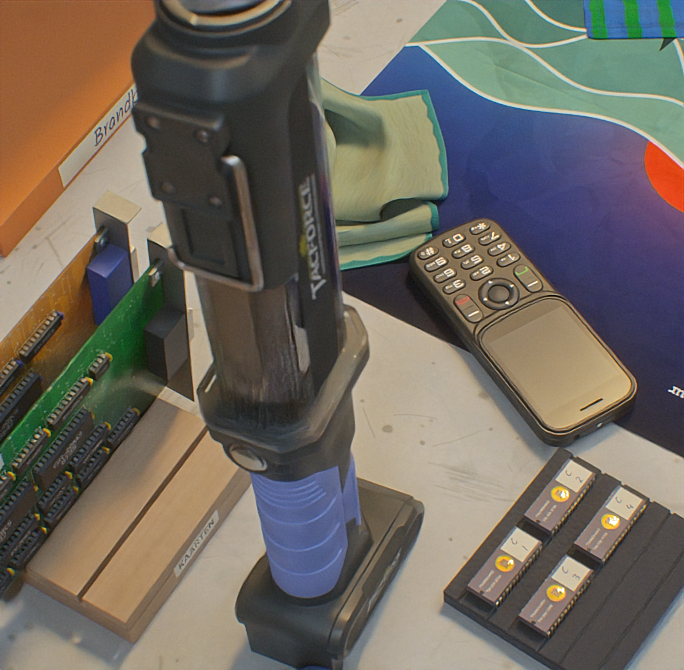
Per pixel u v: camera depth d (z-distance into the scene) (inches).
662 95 33.17
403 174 30.91
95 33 34.51
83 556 26.25
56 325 25.64
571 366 28.31
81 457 26.01
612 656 24.90
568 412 27.70
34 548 25.85
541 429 27.61
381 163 31.16
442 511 27.29
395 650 25.70
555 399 27.89
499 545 26.08
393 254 30.84
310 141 17.29
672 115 32.78
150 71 15.31
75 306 26.32
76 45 34.31
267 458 20.17
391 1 35.71
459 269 29.94
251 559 26.98
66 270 25.38
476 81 33.81
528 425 28.08
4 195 31.62
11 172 32.01
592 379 28.10
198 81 15.13
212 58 15.13
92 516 26.74
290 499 21.87
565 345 28.61
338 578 24.23
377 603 25.59
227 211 16.18
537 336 28.79
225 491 27.01
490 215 31.39
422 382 29.03
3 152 32.39
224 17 15.07
